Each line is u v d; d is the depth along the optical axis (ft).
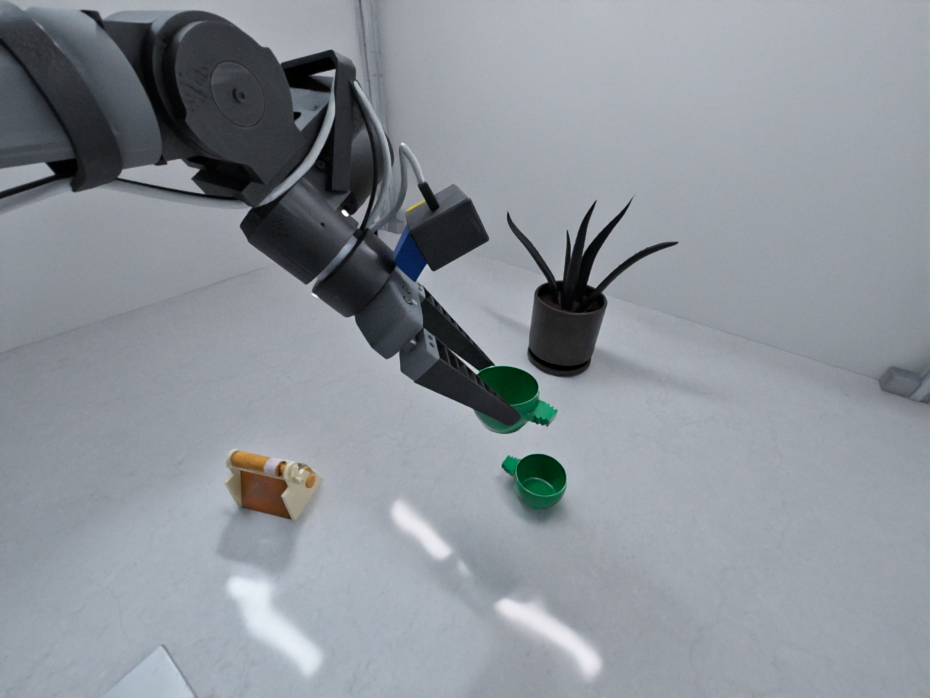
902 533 1.616
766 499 1.719
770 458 1.909
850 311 2.387
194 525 1.512
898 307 2.252
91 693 1.107
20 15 0.433
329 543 1.477
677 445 1.950
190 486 1.648
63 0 2.019
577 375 2.371
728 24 2.109
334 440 1.881
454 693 1.139
